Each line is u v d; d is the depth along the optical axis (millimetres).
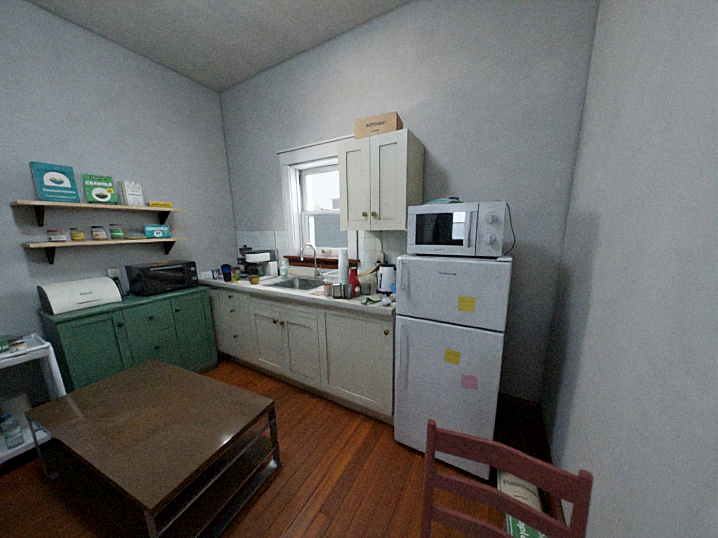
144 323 1943
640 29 791
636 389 632
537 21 1365
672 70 610
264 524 1174
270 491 1321
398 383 1483
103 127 1952
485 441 610
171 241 2284
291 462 1483
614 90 949
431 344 1333
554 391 1372
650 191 654
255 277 2158
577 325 1108
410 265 1310
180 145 2421
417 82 1717
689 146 529
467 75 1568
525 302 1640
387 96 1834
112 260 2063
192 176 2537
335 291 1688
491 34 1473
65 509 1250
